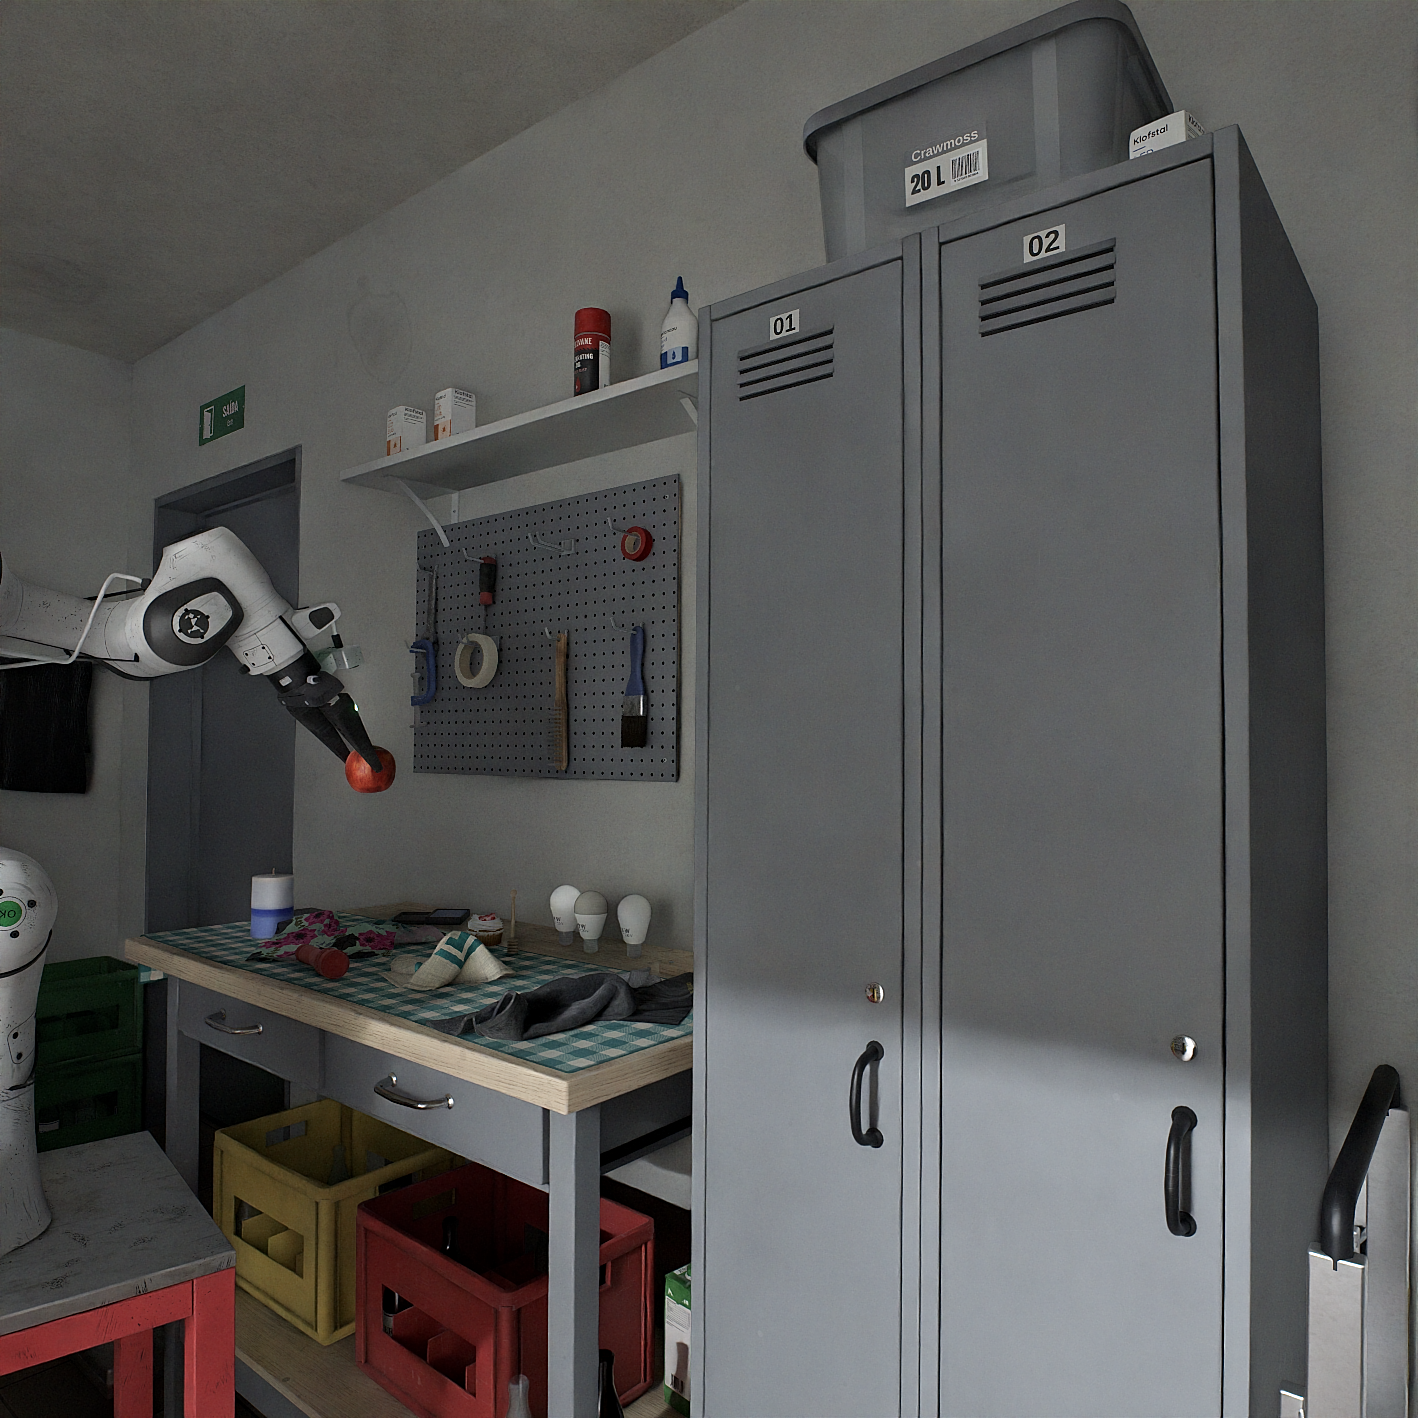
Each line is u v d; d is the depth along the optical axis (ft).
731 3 5.802
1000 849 3.127
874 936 3.401
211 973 5.285
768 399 3.751
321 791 8.486
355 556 8.256
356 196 7.900
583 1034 4.111
